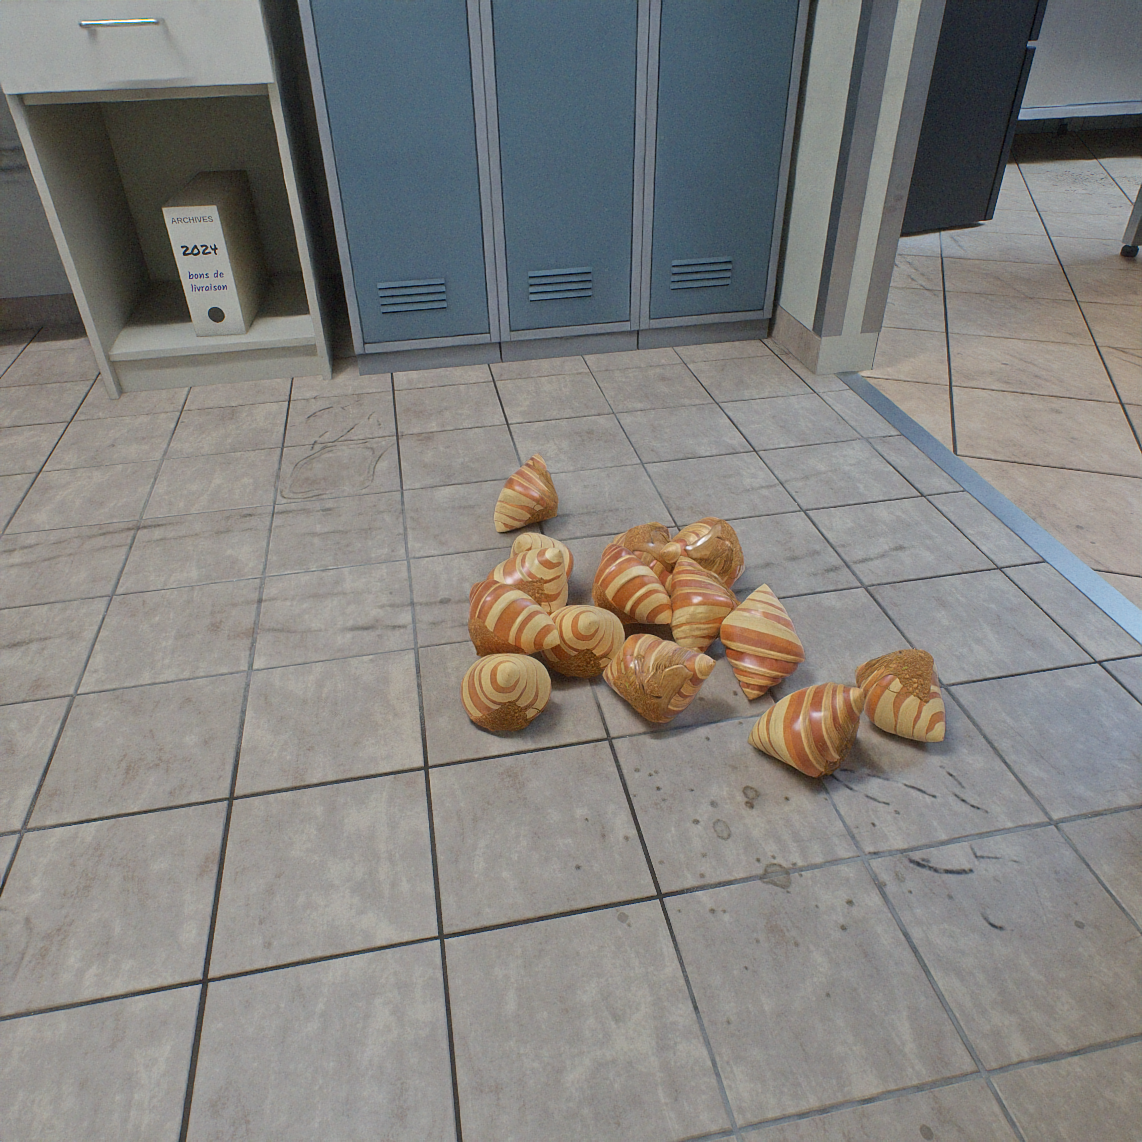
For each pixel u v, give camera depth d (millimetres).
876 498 1391
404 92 1542
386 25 1481
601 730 990
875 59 1467
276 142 1980
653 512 1369
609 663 1022
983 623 1133
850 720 888
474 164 1630
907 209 2545
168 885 835
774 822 882
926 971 755
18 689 1063
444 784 930
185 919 805
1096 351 1867
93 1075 694
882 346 1911
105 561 1284
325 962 768
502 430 1610
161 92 1493
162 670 1086
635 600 1080
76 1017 733
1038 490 1403
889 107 1517
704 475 1461
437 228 1682
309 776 942
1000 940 774
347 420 1656
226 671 1083
